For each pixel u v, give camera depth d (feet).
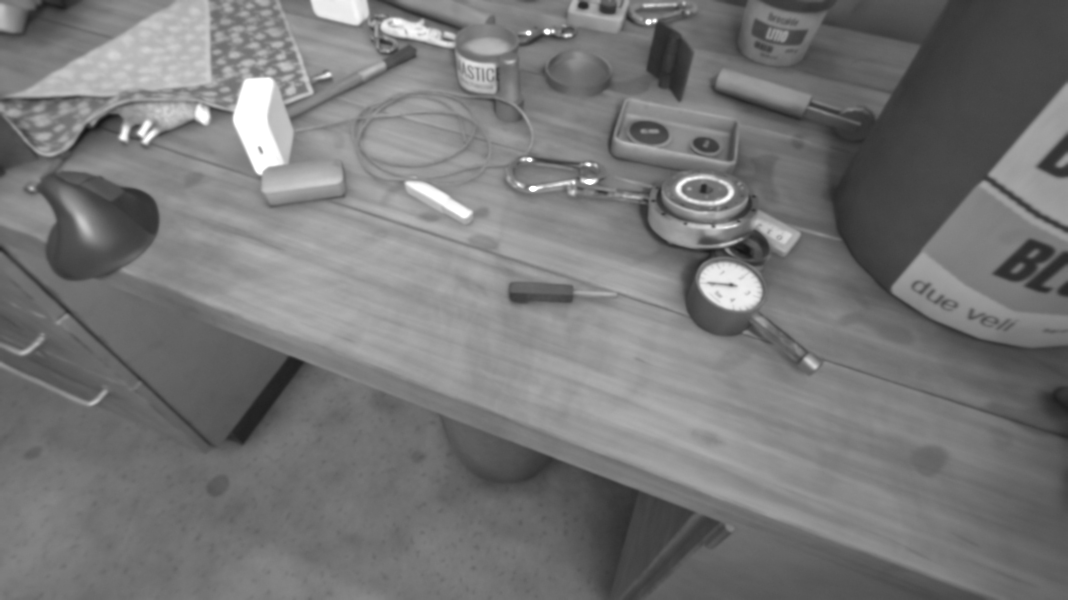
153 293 1.548
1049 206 1.160
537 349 1.403
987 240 1.283
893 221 1.460
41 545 3.784
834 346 1.439
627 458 1.242
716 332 1.432
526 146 1.878
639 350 1.412
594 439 1.266
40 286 2.462
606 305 1.493
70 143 1.763
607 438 1.268
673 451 1.255
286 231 1.612
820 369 1.397
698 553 1.739
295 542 3.859
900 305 1.528
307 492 4.065
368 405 4.492
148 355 3.083
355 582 3.723
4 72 2.035
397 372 1.351
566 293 1.456
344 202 1.690
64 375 3.589
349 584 3.715
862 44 2.366
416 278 1.525
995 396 1.367
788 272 1.585
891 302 1.533
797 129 1.989
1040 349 1.456
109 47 2.070
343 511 3.994
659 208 1.548
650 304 1.508
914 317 1.505
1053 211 1.162
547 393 1.331
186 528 3.886
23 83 1.998
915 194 1.381
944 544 1.153
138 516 3.921
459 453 3.996
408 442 4.319
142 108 1.798
